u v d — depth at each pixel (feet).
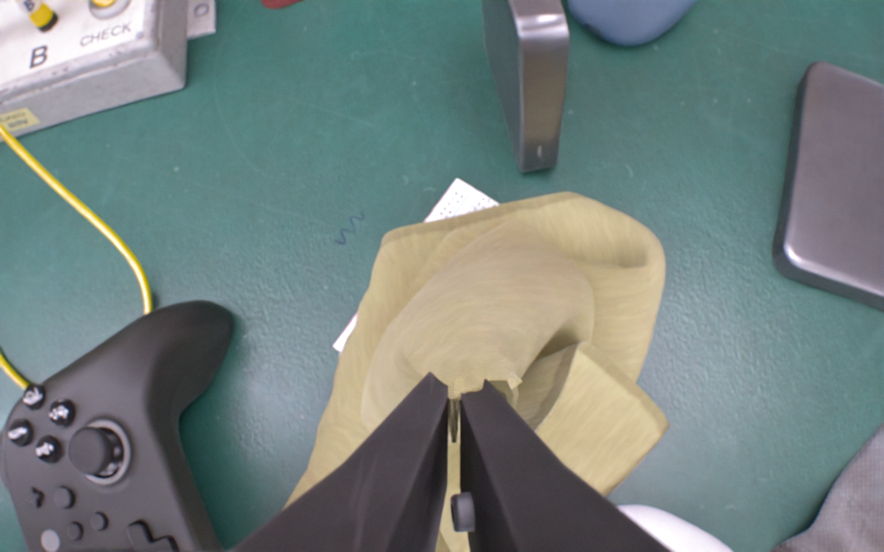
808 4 1.003
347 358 0.876
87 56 0.961
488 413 0.338
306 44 1.076
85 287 1.003
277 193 1.007
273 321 0.953
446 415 0.356
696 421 0.850
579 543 0.235
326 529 0.246
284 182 1.010
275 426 0.911
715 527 0.808
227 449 0.908
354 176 1.000
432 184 0.983
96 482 0.739
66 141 1.086
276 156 1.024
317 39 1.077
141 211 1.027
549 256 0.768
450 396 0.362
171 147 1.053
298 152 1.022
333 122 1.029
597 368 0.825
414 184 0.986
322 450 0.859
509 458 0.296
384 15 1.075
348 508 0.260
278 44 1.083
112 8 0.961
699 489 0.825
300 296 0.959
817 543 0.739
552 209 0.919
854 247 0.834
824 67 0.913
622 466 0.794
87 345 0.976
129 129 1.074
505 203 0.926
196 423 0.924
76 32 0.978
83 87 1.013
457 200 0.941
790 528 0.793
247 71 1.075
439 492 0.353
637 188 0.947
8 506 0.916
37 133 1.100
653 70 0.996
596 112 0.987
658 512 0.730
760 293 0.886
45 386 0.792
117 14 0.973
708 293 0.895
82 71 0.974
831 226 0.846
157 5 0.984
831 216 0.850
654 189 0.944
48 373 0.971
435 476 0.335
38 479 0.755
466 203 0.938
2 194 1.075
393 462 0.294
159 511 0.730
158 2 0.989
